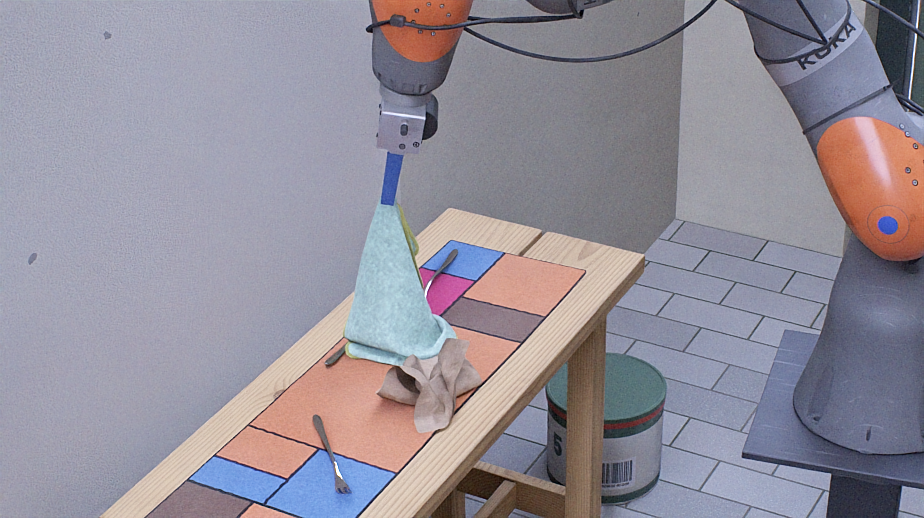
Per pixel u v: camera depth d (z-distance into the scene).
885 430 2.334
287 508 2.108
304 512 2.101
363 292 2.375
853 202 2.179
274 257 2.453
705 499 3.083
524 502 2.828
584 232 3.499
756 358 3.477
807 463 2.334
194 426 2.363
